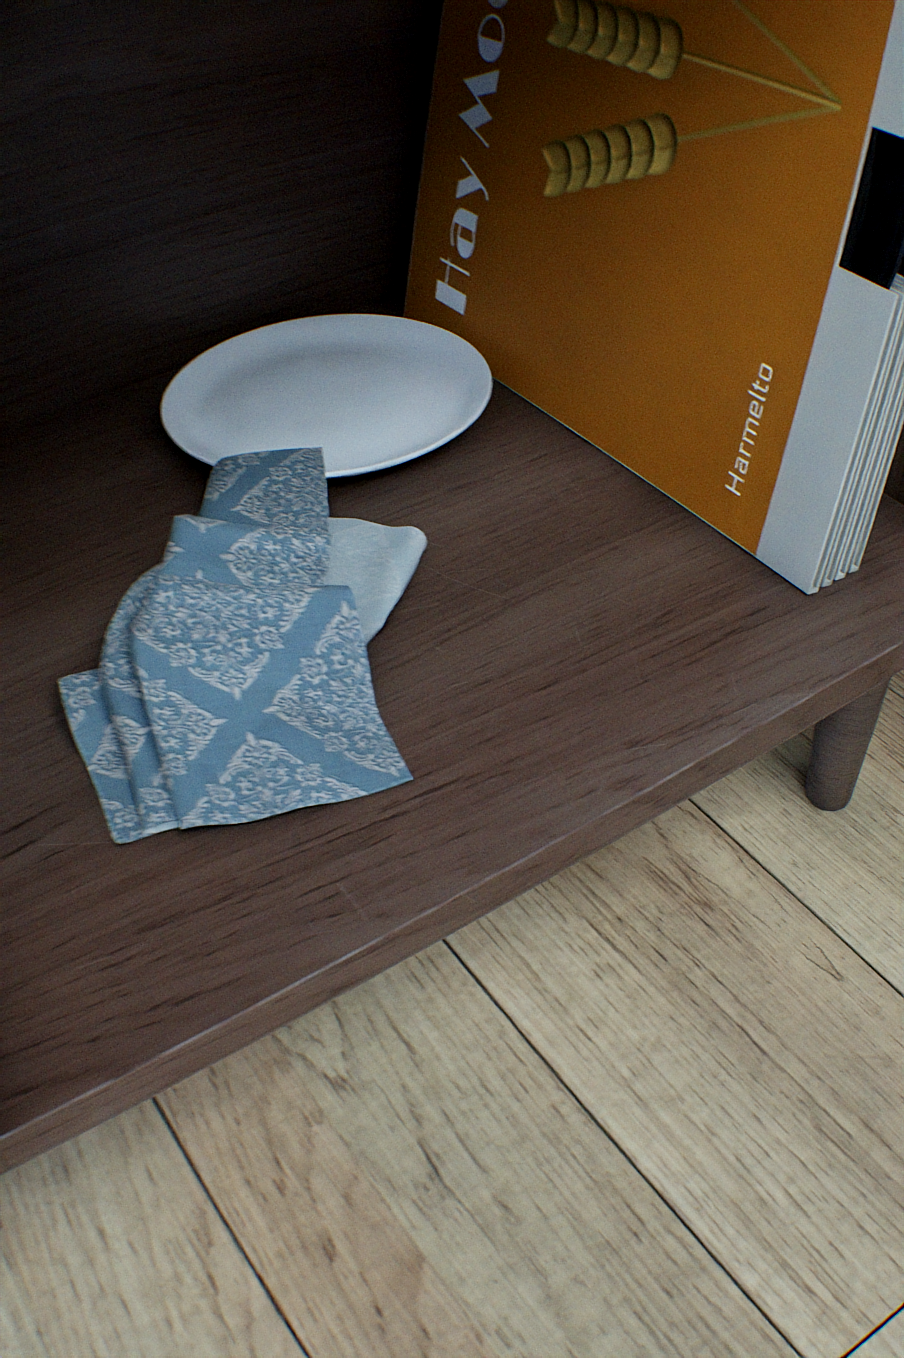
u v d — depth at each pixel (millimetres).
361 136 650
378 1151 499
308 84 614
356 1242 469
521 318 611
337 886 401
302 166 641
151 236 615
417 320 687
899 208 419
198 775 425
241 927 390
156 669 444
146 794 424
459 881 401
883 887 590
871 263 436
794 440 488
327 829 419
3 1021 364
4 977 376
